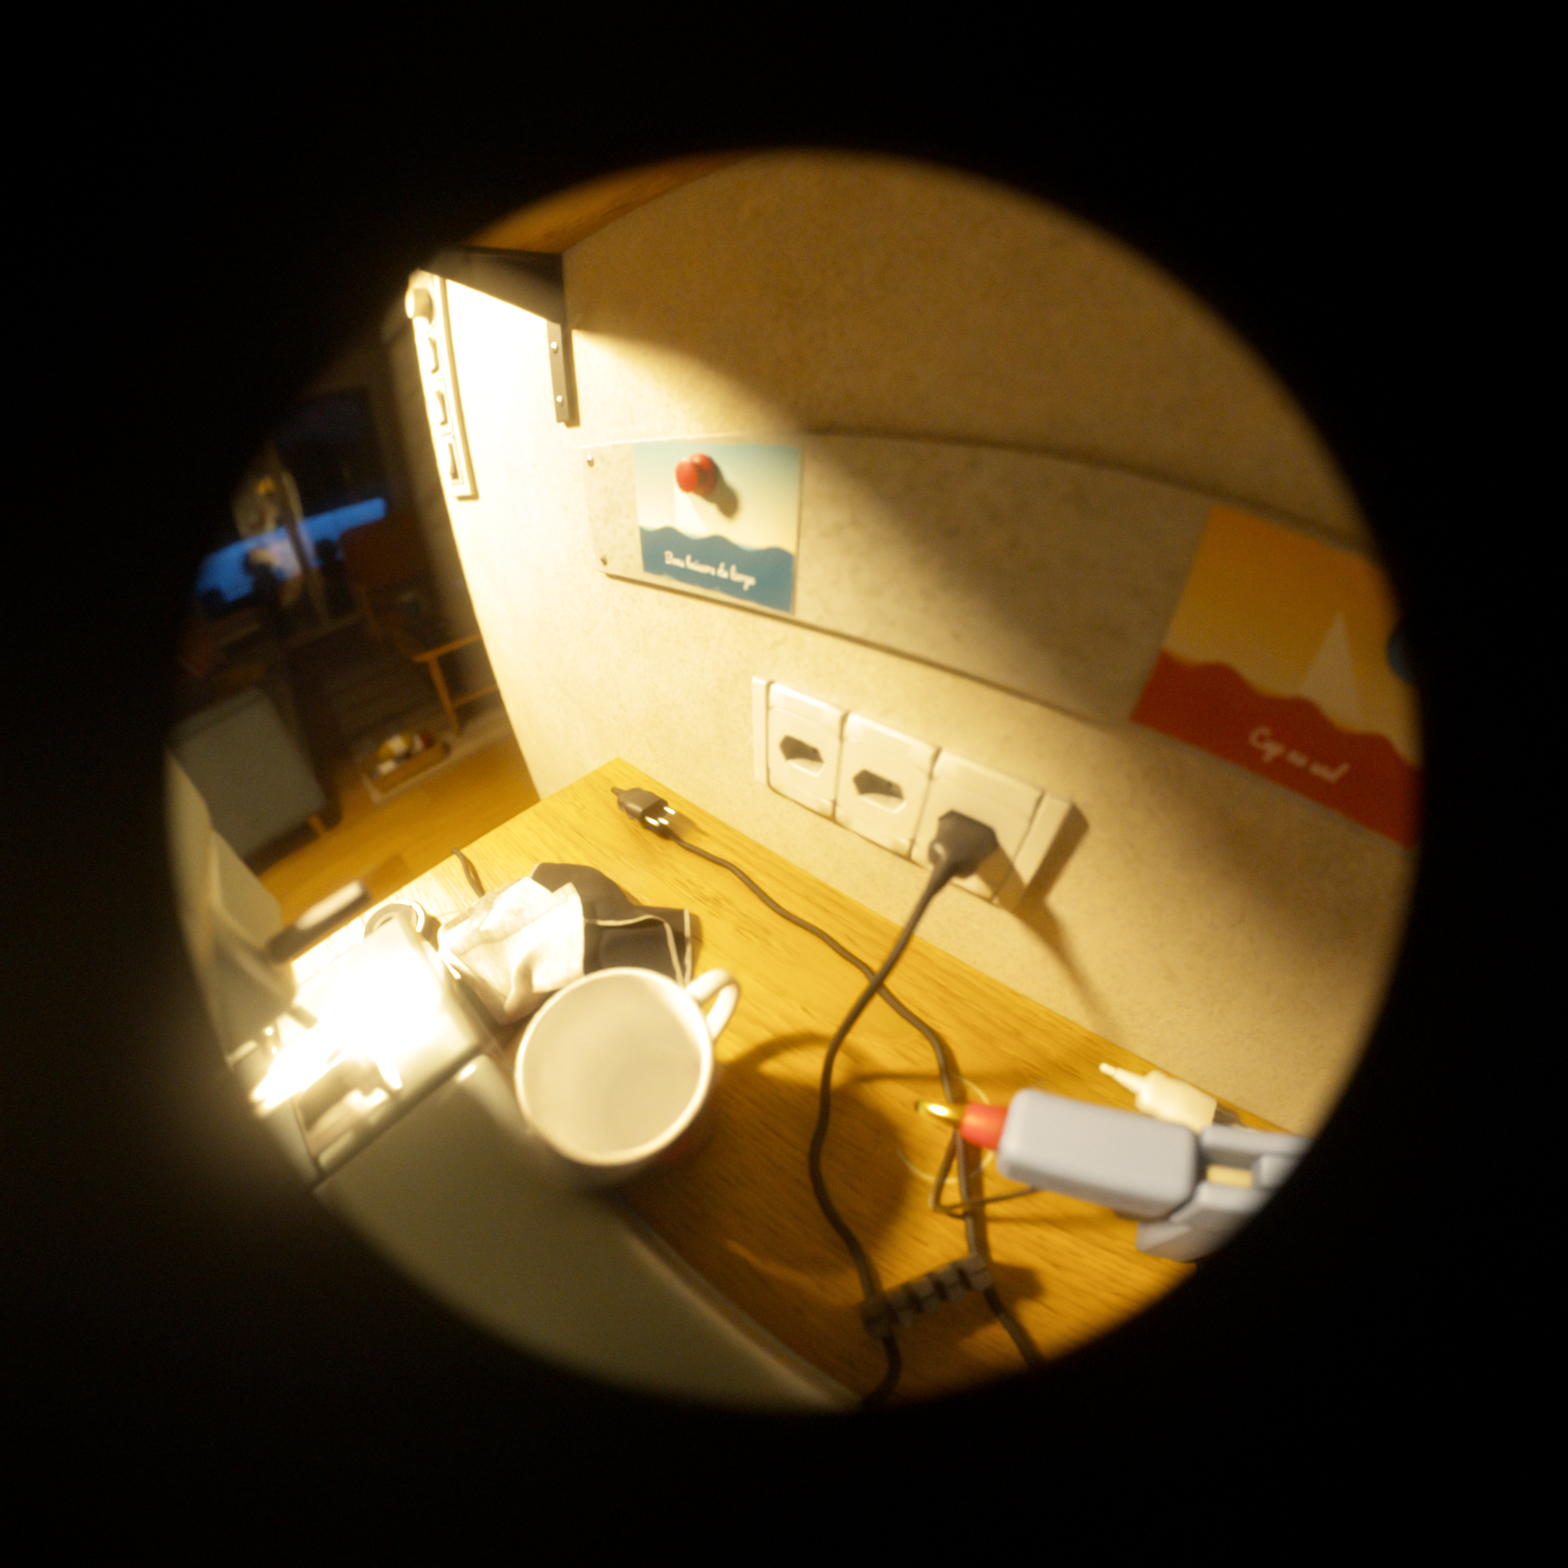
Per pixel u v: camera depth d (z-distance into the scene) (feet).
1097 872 0.739
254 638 6.179
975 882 0.894
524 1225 0.444
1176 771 0.580
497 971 0.907
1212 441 0.371
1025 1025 0.927
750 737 1.149
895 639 0.753
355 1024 0.614
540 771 2.463
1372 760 0.376
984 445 0.521
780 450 0.691
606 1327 0.363
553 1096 0.613
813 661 0.909
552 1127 0.529
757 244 0.523
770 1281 0.565
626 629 1.254
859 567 0.725
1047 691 0.637
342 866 4.072
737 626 0.987
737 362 0.663
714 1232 0.624
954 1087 0.829
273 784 3.582
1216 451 0.374
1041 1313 0.496
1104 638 0.551
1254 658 0.436
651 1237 0.523
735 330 0.630
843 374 0.584
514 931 1.014
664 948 1.033
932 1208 0.635
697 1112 0.549
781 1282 0.565
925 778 0.849
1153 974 0.748
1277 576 0.380
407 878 4.048
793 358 0.610
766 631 0.944
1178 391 0.365
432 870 1.205
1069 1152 0.465
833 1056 0.807
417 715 6.528
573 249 0.684
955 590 0.649
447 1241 0.404
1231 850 0.568
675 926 1.088
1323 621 0.364
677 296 0.644
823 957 1.069
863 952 1.081
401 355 8.286
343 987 0.663
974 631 0.663
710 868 1.274
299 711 5.678
